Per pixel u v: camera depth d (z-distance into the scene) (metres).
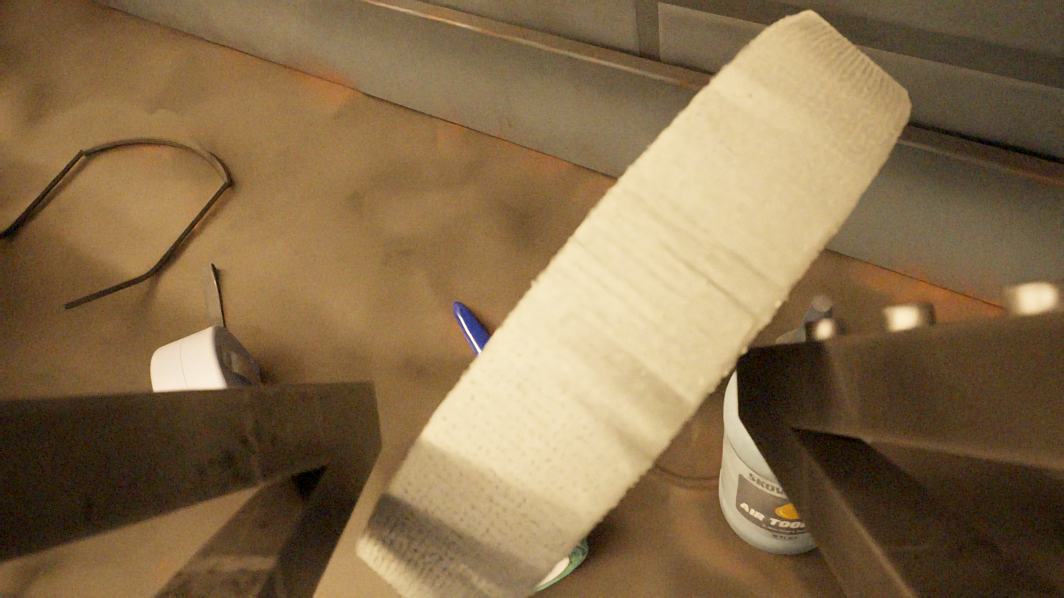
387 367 0.420
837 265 0.413
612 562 0.337
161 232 0.517
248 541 0.078
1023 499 0.325
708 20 0.380
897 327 0.067
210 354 0.369
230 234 0.505
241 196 0.527
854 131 0.084
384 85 0.548
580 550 0.319
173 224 0.520
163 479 0.058
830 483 0.078
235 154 0.556
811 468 0.082
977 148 0.329
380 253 0.473
